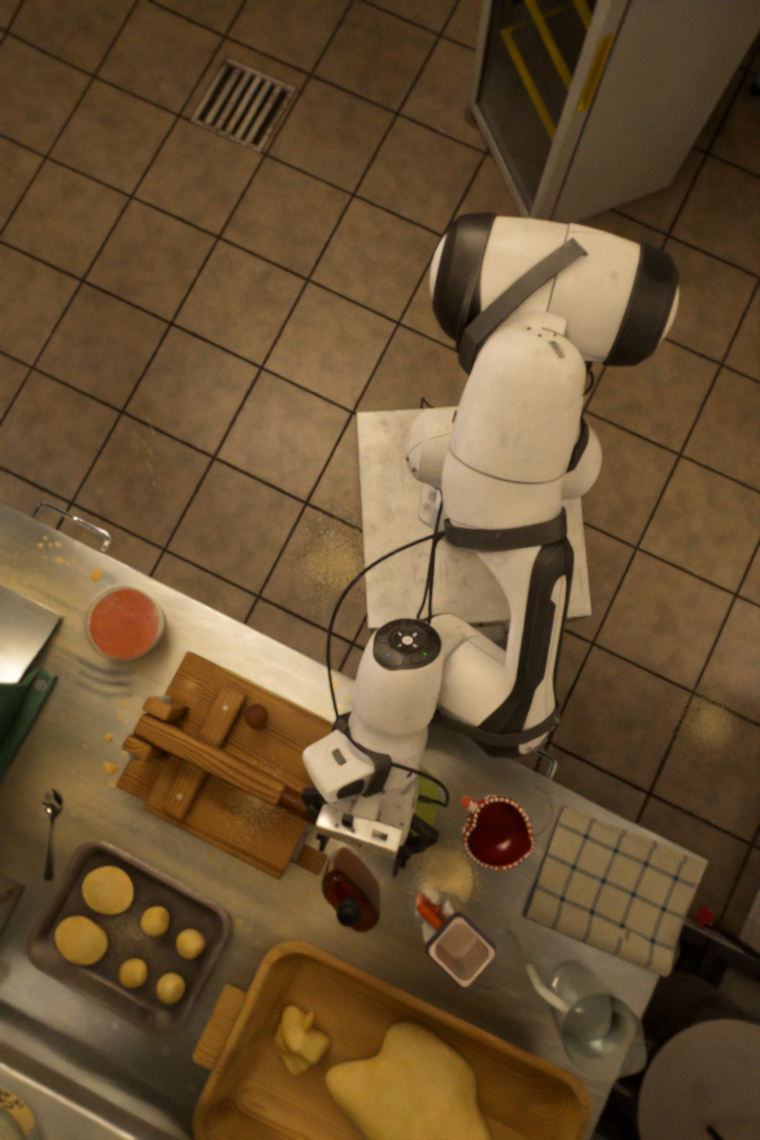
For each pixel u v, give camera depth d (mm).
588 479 962
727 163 2288
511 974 1157
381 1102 1042
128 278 2242
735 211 2267
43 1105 634
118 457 2172
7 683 1132
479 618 1307
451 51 2338
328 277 2242
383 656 733
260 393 2196
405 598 1312
